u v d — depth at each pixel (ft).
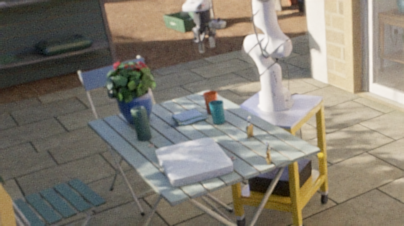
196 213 11.363
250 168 7.651
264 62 9.551
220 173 7.489
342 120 15.295
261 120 9.174
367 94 16.997
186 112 9.488
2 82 19.567
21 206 8.845
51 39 19.516
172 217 11.274
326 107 16.235
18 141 15.228
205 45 23.319
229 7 30.267
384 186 11.929
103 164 13.651
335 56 17.312
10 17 19.016
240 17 27.881
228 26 26.246
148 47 23.588
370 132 14.488
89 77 11.052
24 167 13.736
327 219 10.888
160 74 20.016
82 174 13.224
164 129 9.058
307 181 10.760
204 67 20.495
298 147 8.168
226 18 27.831
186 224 11.018
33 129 15.958
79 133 15.501
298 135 14.554
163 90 18.408
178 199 6.998
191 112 9.476
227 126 9.026
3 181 7.635
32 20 19.436
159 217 11.305
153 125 9.238
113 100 17.788
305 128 14.940
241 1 31.735
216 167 7.471
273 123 9.382
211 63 20.923
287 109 9.914
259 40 9.388
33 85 19.710
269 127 8.894
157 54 22.482
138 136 8.646
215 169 7.431
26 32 19.456
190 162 7.647
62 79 20.155
